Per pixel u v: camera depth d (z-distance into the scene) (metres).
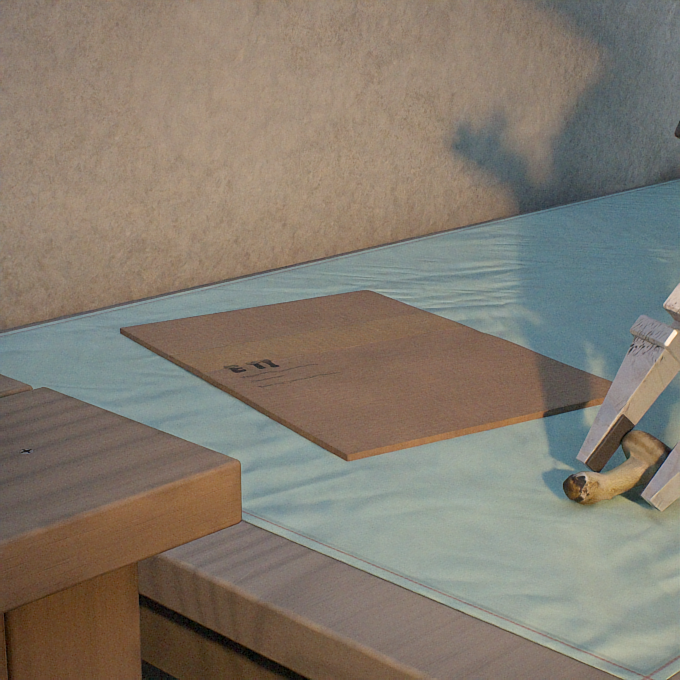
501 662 0.574
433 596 0.627
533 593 0.630
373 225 1.311
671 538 0.687
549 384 0.900
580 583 0.640
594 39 1.499
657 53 1.588
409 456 0.790
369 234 1.310
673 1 1.590
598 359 0.965
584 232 1.356
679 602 0.622
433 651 0.582
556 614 0.611
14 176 1.029
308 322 1.036
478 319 1.061
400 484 0.751
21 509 0.415
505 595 0.628
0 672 0.439
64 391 0.898
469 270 1.208
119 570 0.465
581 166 1.527
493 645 0.587
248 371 0.923
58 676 0.455
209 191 1.162
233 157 1.174
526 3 1.406
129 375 0.929
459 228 1.376
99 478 0.438
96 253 1.093
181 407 0.869
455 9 1.333
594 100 1.520
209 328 1.021
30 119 1.029
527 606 0.618
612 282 1.170
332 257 1.257
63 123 1.050
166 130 1.119
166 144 1.122
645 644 0.586
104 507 0.418
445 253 1.269
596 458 0.739
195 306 1.095
